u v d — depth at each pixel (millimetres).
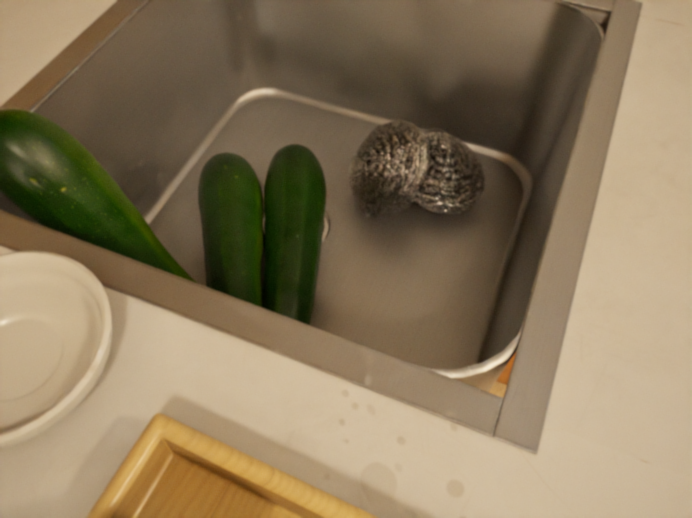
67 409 250
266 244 471
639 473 252
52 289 294
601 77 396
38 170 339
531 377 275
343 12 524
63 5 447
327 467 254
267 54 586
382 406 269
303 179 483
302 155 498
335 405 269
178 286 304
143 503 238
